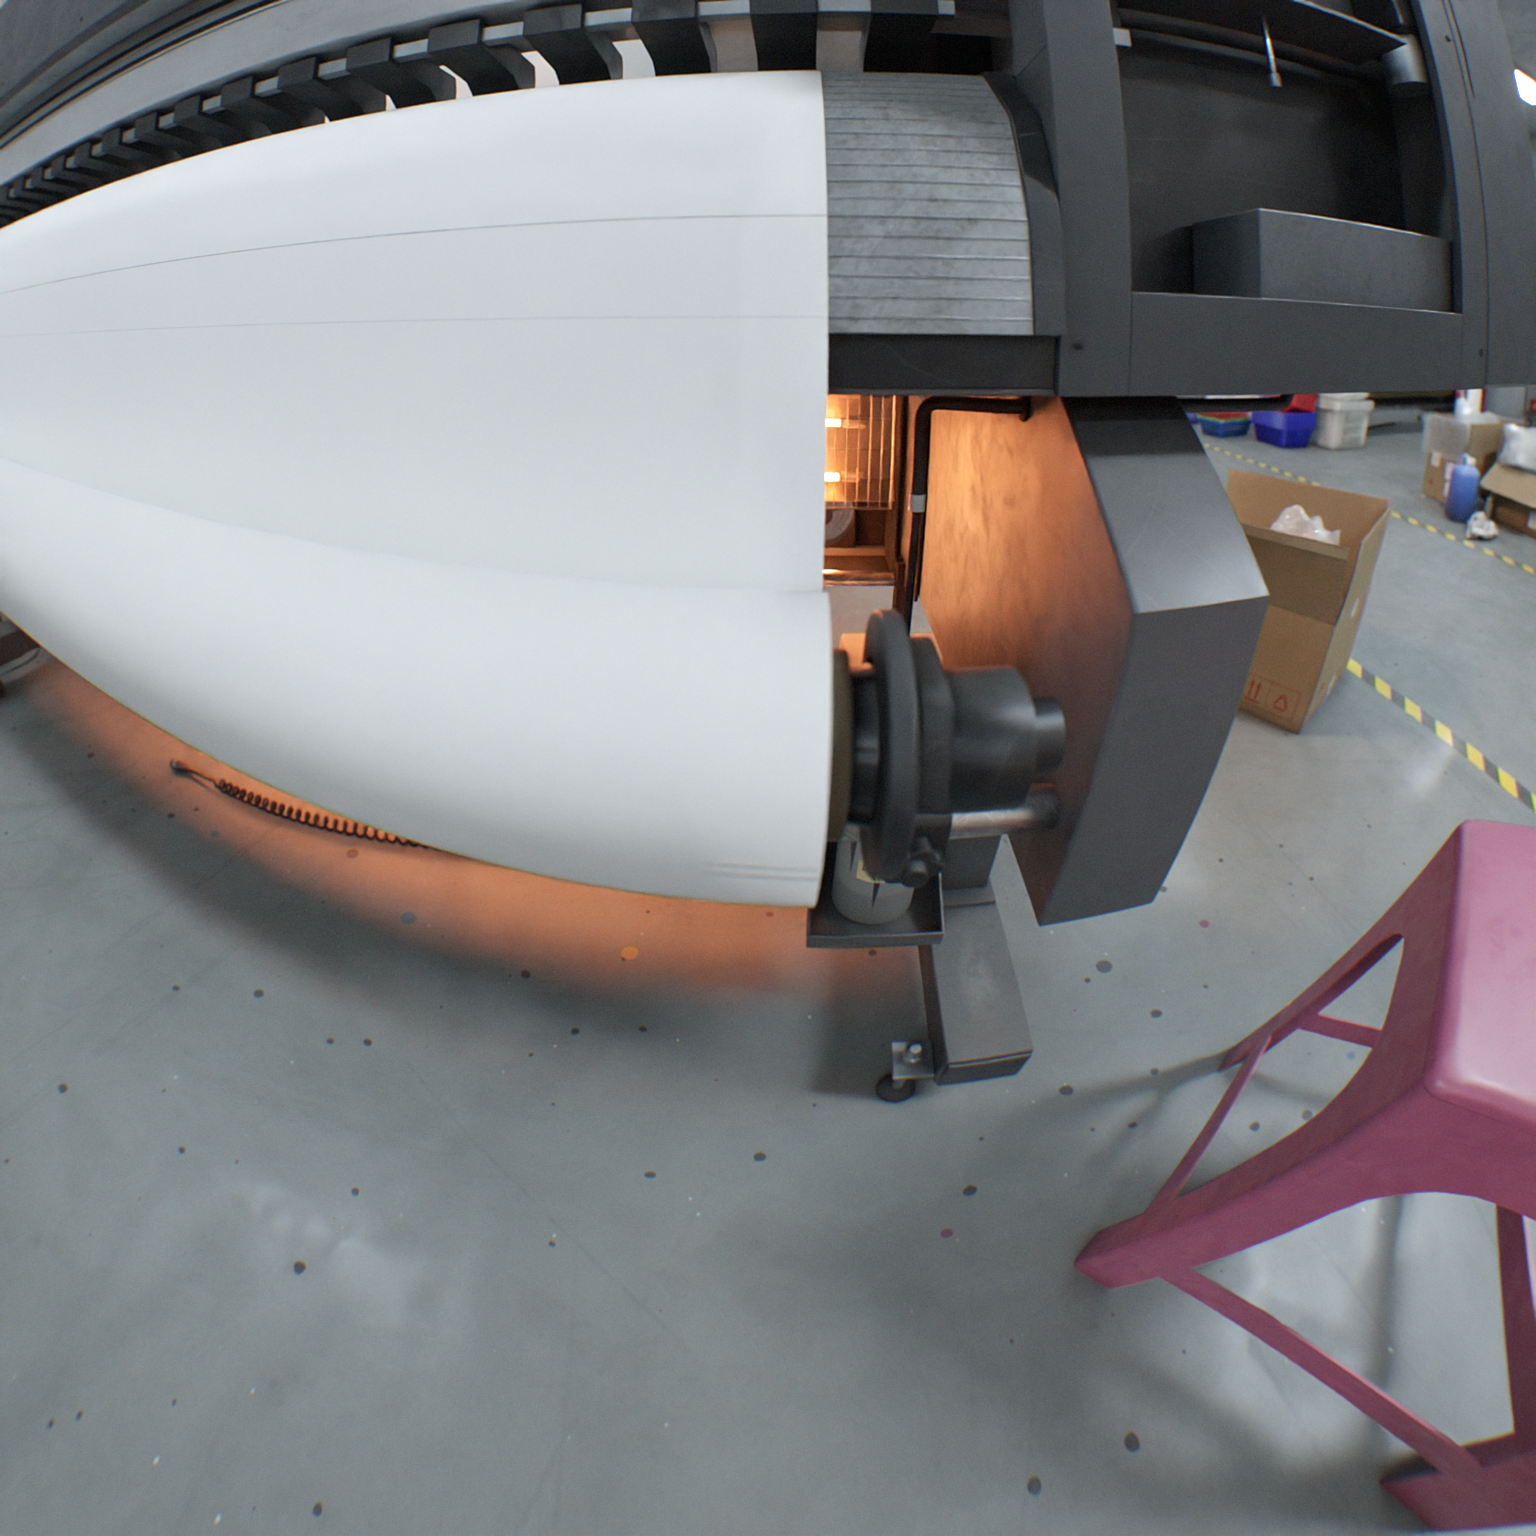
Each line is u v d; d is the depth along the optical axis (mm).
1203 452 323
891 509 999
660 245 330
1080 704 298
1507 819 281
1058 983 472
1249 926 442
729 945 608
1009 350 325
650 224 332
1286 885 481
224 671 206
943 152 327
